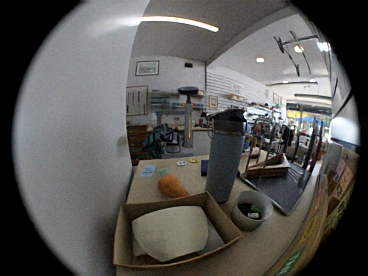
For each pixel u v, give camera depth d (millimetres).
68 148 70
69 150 72
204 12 552
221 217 141
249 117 3058
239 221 144
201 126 2206
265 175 308
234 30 824
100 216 104
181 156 991
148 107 2227
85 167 106
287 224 95
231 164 191
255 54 1324
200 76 2333
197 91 934
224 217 133
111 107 214
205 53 1803
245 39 847
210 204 183
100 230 83
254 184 279
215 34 1057
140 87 2017
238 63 1987
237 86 2674
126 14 86
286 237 64
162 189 247
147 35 1052
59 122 51
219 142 192
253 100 2997
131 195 249
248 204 194
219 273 52
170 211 145
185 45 1515
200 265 76
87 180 104
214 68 2337
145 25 769
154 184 317
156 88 2149
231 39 1097
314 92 1174
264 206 161
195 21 765
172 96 2309
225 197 219
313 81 742
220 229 139
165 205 173
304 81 1070
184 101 2421
